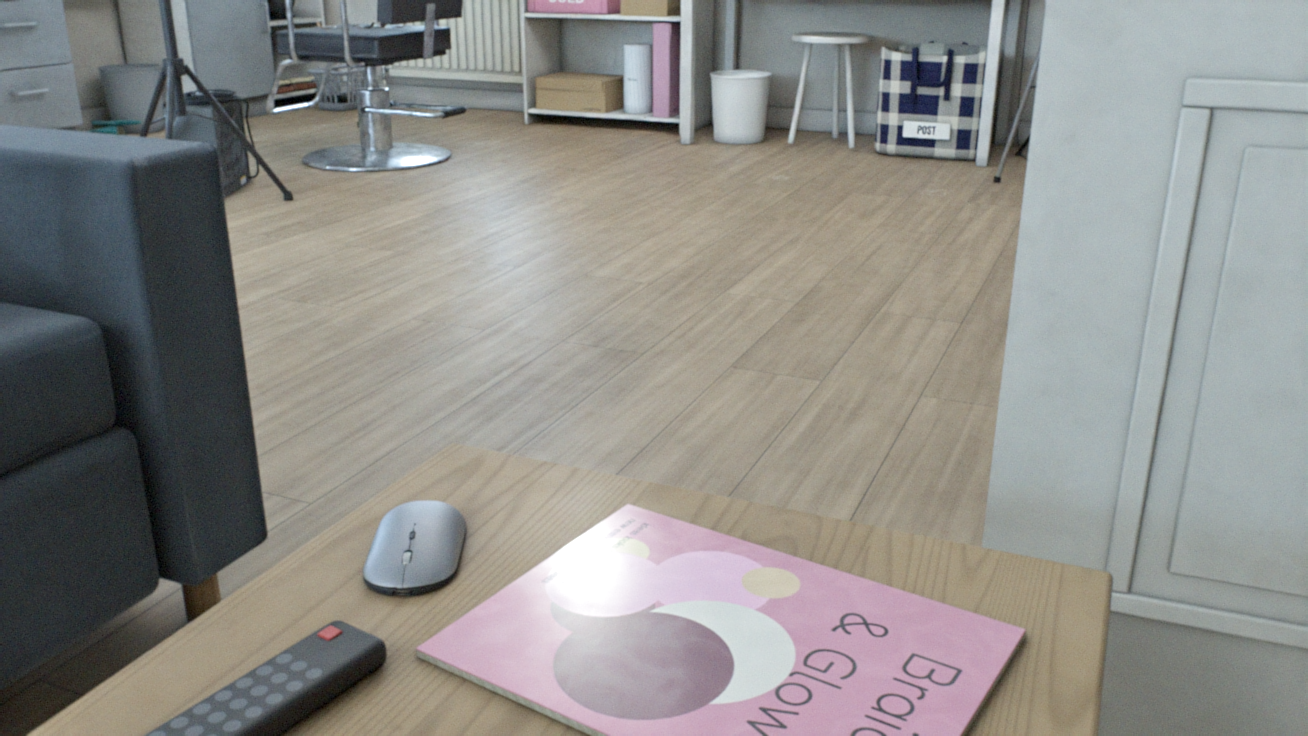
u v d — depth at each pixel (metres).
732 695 0.594
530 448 1.898
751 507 0.805
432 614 0.676
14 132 1.306
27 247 1.229
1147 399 0.965
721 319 2.552
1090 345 0.973
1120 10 0.883
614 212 3.564
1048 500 1.032
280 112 4.466
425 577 0.698
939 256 3.072
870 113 4.998
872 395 2.125
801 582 0.699
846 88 5.019
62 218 1.194
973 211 3.590
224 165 3.744
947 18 4.757
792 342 2.406
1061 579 0.715
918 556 0.741
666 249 3.135
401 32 4.125
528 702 0.592
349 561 0.733
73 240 1.198
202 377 1.271
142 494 1.255
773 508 0.803
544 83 5.214
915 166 4.314
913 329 2.489
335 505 1.704
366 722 0.582
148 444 1.255
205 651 0.640
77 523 1.178
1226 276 0.912
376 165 4.204
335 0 5.943
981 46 4.521
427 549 0.716
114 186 1.151
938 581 0.712
